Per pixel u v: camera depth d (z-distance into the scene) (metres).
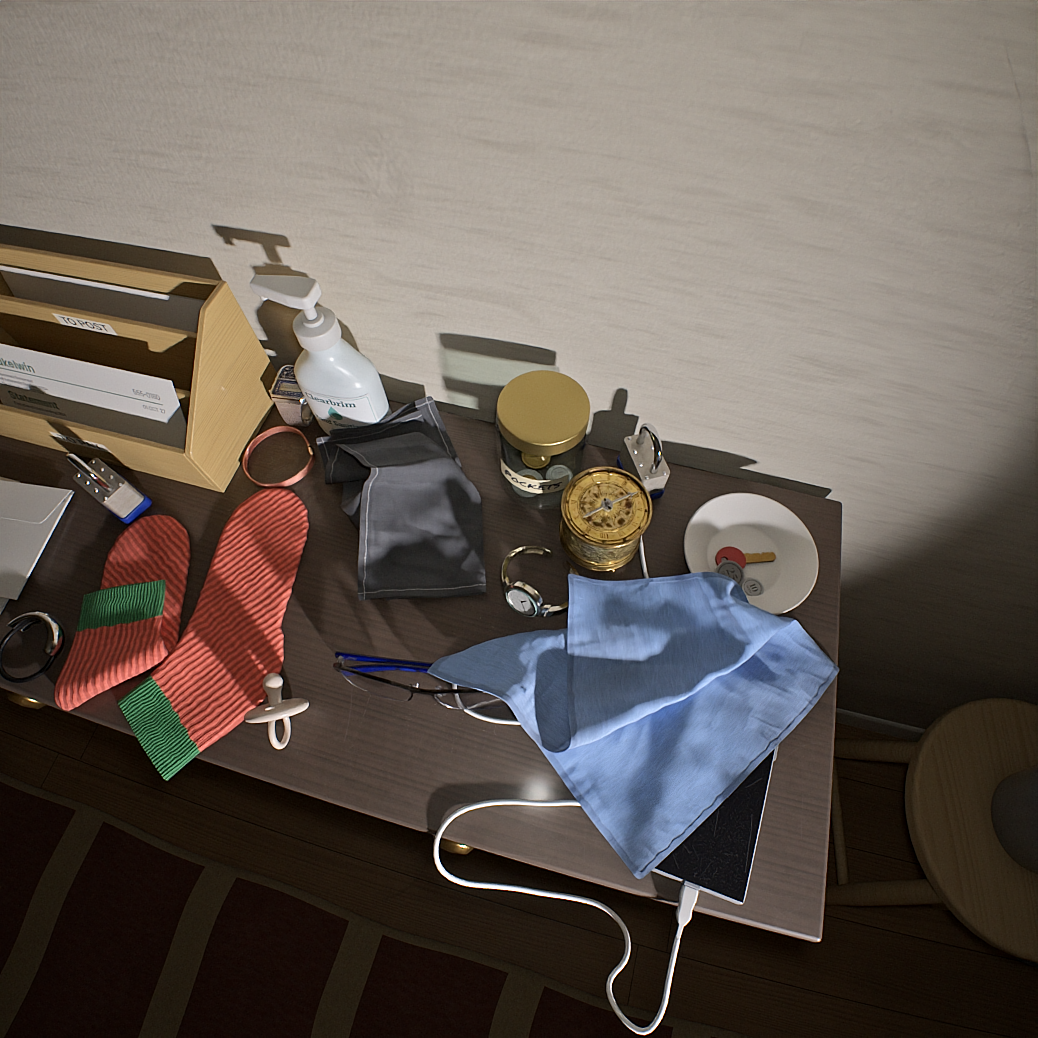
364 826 1.099
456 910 1.038
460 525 0.496
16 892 1.027
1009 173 0.265
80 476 0.474
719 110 0.279
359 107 0.324
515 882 1.059
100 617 0.451
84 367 0.460
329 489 0.515
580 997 0.972
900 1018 0.958
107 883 1.038
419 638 0.455
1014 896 0.658
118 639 0.441
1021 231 0.287
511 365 0.491
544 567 0.483
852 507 0.539
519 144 0.322
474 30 0.275
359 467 0.506
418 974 0.986
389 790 0.406
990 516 0.495
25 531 0.486
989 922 0.646
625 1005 0.968
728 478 0.523
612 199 0.337
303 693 0.435
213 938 1.004
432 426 0.542
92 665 0.427
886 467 0.477
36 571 0.477
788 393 0.435
